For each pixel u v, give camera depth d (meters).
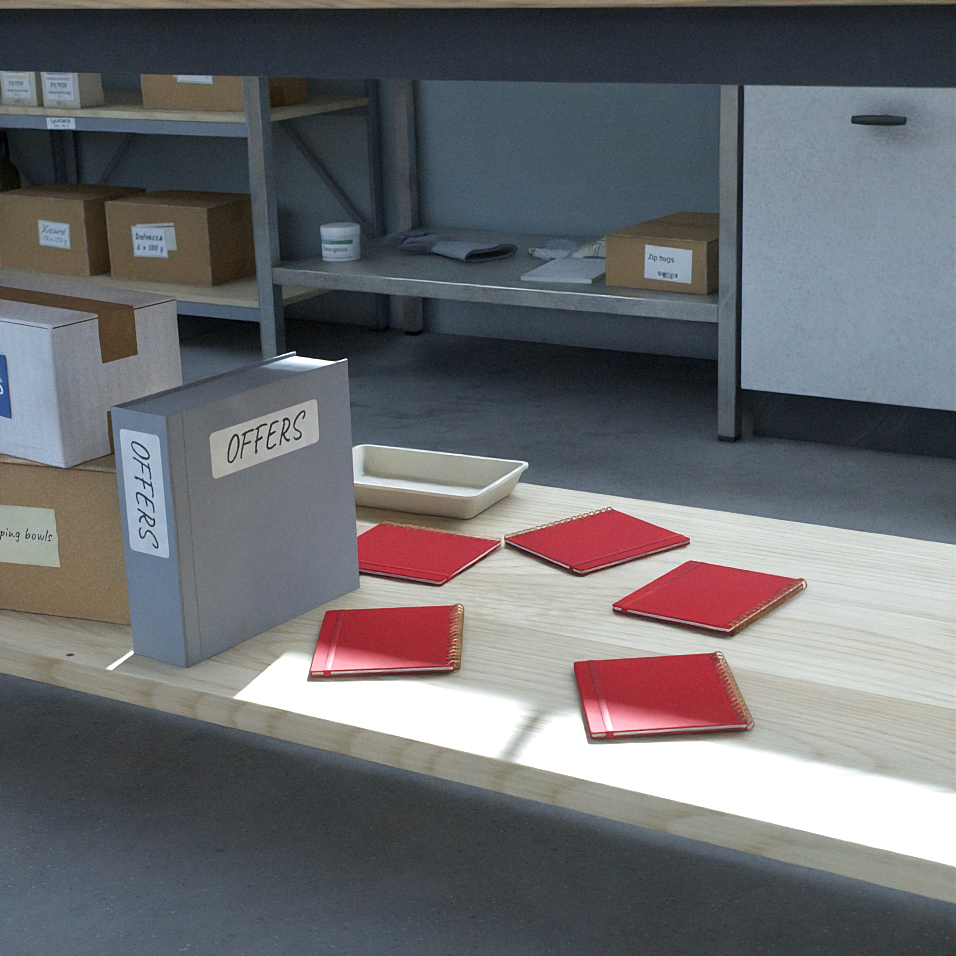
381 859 1.941
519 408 3.695
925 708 1.567
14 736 2.269
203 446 1.678
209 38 1.461
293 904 1.858
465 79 1.352
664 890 1.861
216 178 4.621
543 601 1.839
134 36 1.500
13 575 1.848
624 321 4.130
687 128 3.929
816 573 1.891
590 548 1.964
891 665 1.657
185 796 2.096
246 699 1.631
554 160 4.114
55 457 1.775
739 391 3.396
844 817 1.385
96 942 1.803
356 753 1.577
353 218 4.406
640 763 1.483
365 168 4.381
